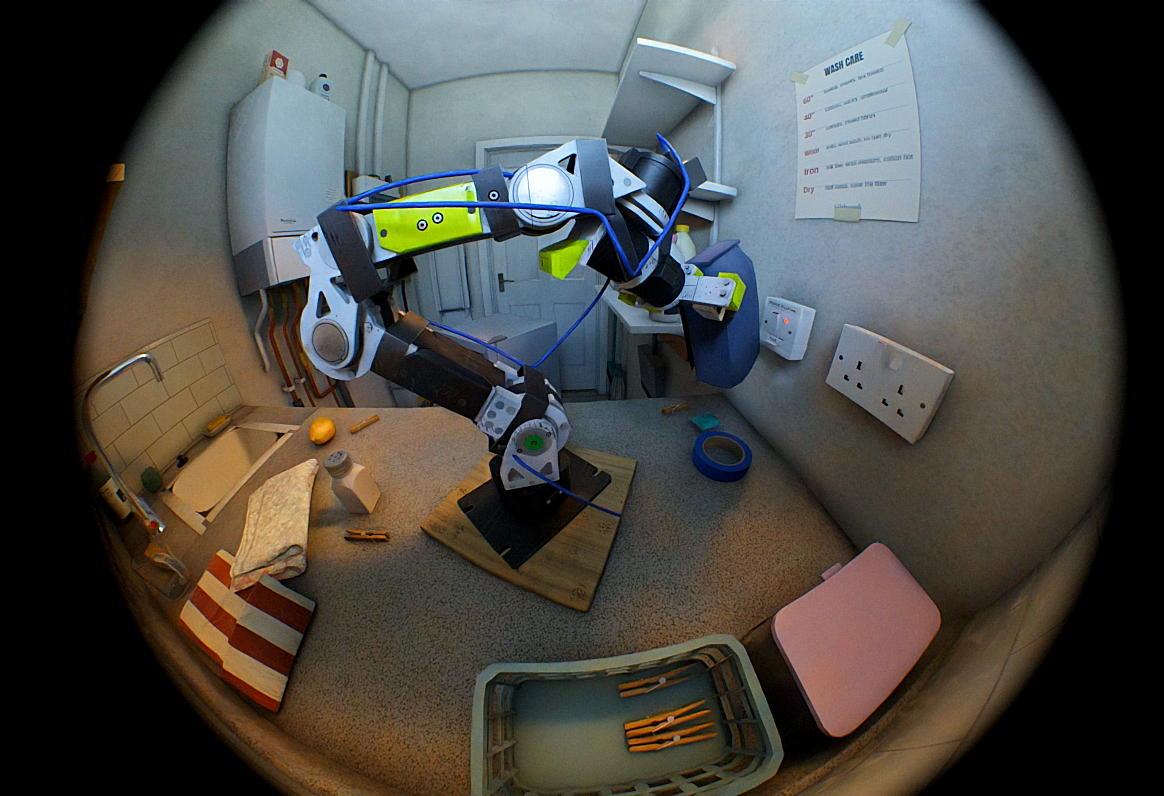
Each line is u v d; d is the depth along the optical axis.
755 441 0.442
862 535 0.214
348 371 0.158
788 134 0.276
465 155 1.361
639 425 0.497
